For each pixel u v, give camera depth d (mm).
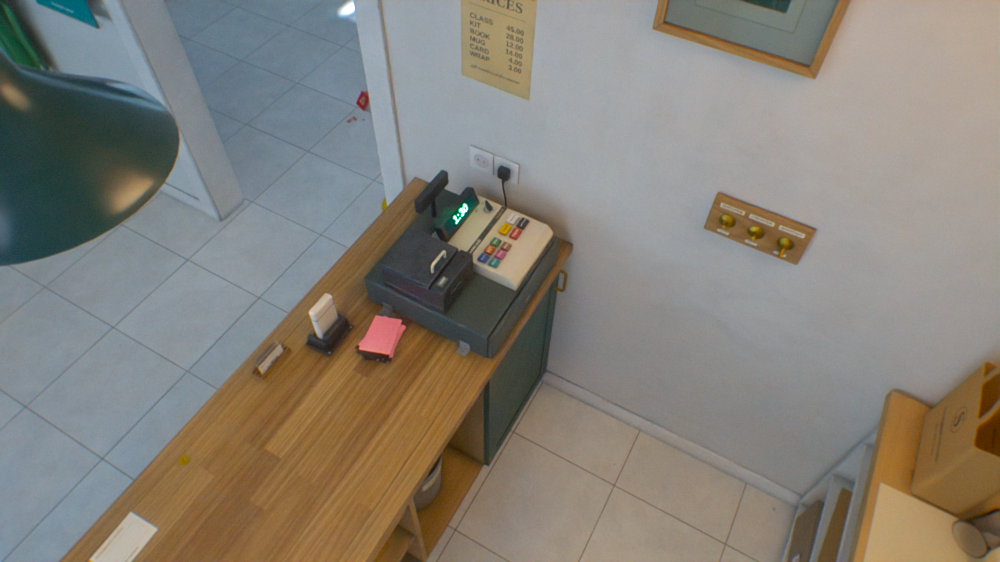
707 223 1770
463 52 1795
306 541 1553
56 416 2710
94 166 725
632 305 2199
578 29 1572
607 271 2141
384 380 1812
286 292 3113
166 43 2670
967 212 1412
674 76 1532
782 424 2245
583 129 1778
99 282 3122
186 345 2927
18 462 2591
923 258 1541
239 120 3843
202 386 2807
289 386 1795
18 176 691
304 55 4237
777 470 2453
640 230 1937
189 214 3394
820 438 2196
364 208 3447
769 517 2528
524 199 2097
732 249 1812
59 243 703
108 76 2903
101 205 722
